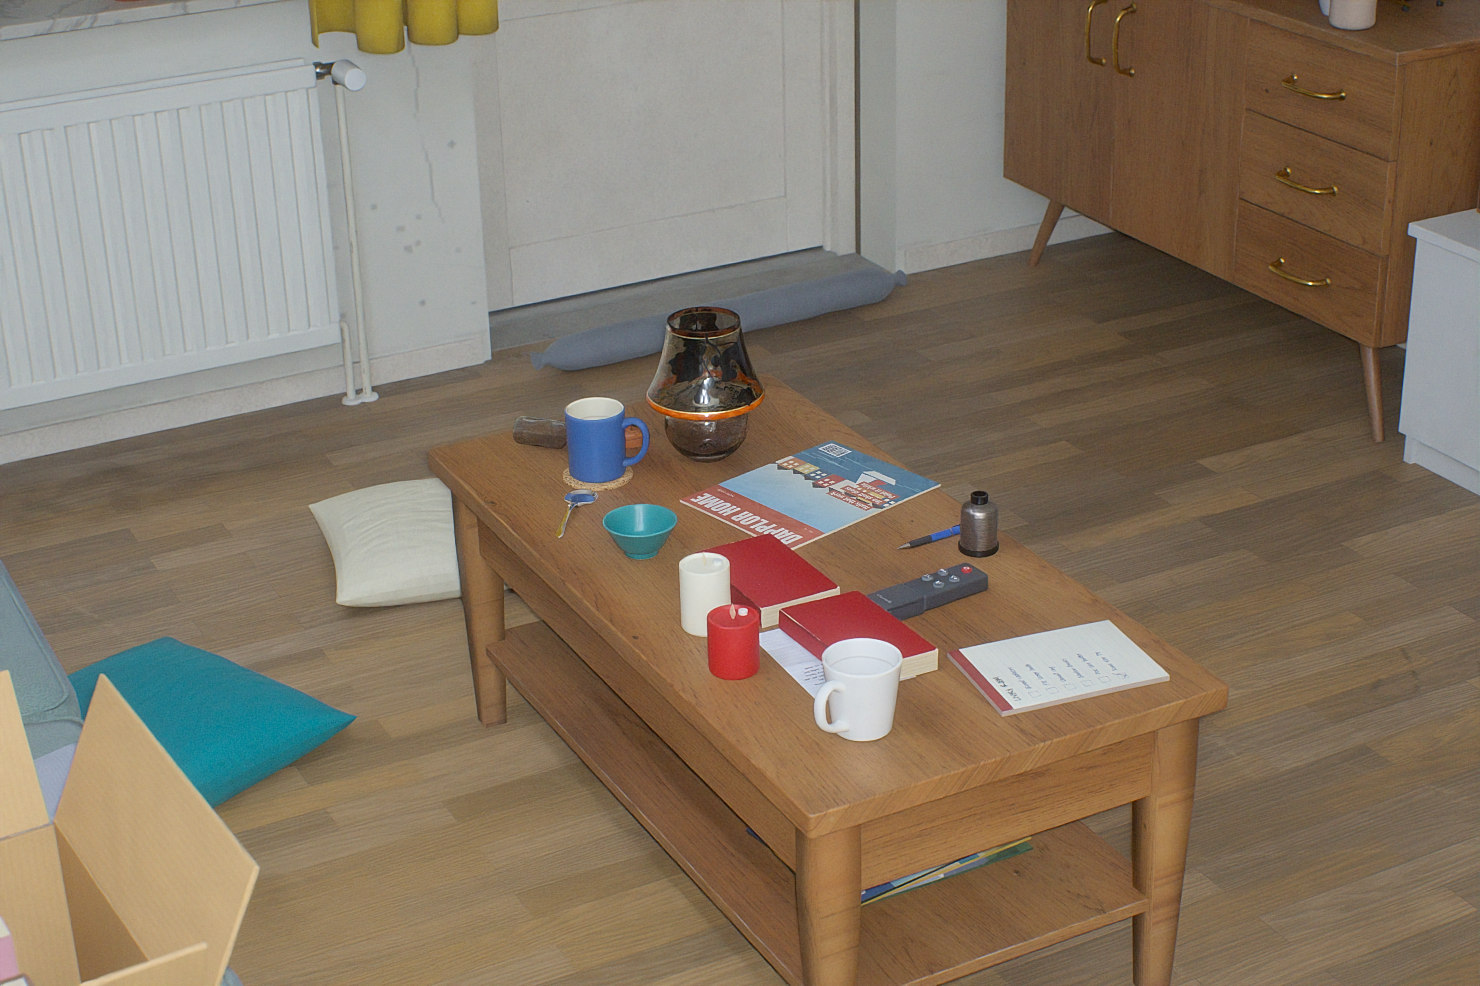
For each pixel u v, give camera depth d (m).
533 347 4.937
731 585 2.951
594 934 3.074
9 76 4.229
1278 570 3.950
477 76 4.891
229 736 3.359
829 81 5.261
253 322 4.501
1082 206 4.986
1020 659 2.799
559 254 5.126
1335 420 4.501
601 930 3.082
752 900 2.890
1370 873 3.154
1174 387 4.664
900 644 2.798
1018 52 5.073
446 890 3.171
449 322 4.809
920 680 2.776
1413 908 3.080
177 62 4.361
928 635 2.874
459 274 4.781
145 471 4.420
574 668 3.420
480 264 4.795
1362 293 4.270
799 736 2.669
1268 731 3.487
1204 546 4.036
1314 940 3.023
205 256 4.406
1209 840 3.234
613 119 5.084
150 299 4.383
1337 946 3.010
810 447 3.382
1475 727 3.482
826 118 5.290
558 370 4.819
